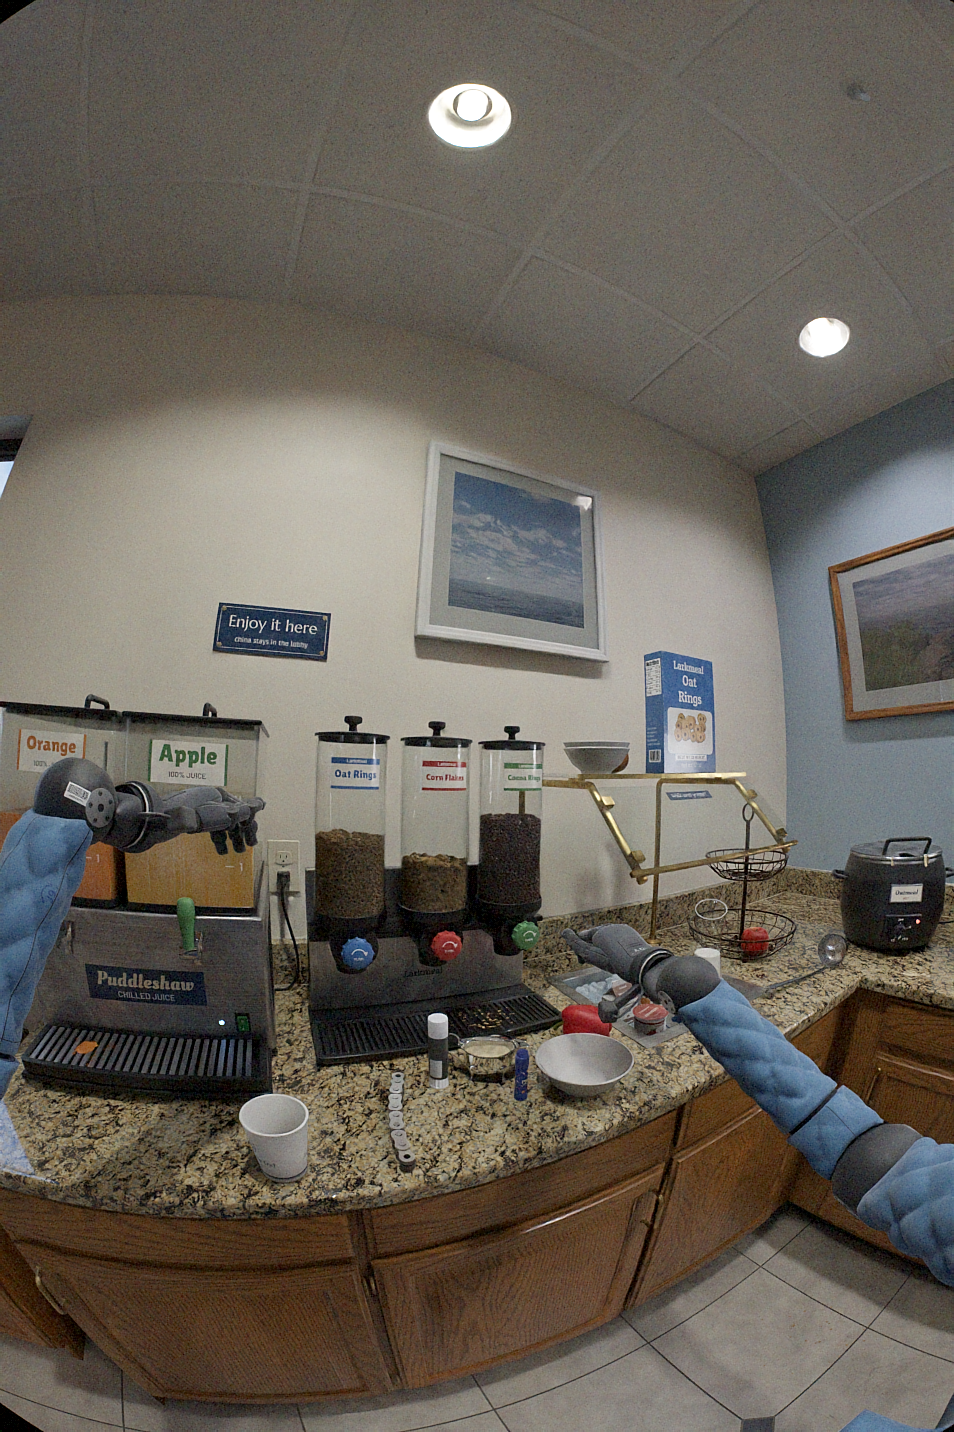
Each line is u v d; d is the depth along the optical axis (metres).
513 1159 0.439
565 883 1.244
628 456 1.522
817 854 1.548
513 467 1.273
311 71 0.338
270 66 0.297
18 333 0.676
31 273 0.584
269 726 0.977
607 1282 0.498
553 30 0.276
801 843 1.621
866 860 0.996
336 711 1.042
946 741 1.128
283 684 0.997
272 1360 0.234
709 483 1.710
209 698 0.926
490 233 0.860
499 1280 0.416
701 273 0.908
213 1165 0.349
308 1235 0.335
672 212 0.730
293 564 1.027
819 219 0.615
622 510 1.471
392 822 1.070
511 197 0.743
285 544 1.022
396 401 1.172
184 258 0.778
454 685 1.167
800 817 1.641
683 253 0.854
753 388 1.331
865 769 1.405
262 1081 0.496
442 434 1.222
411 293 1.060
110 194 0.478
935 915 0.841
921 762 1.207
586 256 0.916
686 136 0.501
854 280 0.761
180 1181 0.304
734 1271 0.614
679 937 1.260
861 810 1.403
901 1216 0.122
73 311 0.755
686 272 0.916
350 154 0.587
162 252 0.731
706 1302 0.530
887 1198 0.147
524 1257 0.440
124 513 0.858
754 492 1.859
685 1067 0.619
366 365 1.142
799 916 1.316
